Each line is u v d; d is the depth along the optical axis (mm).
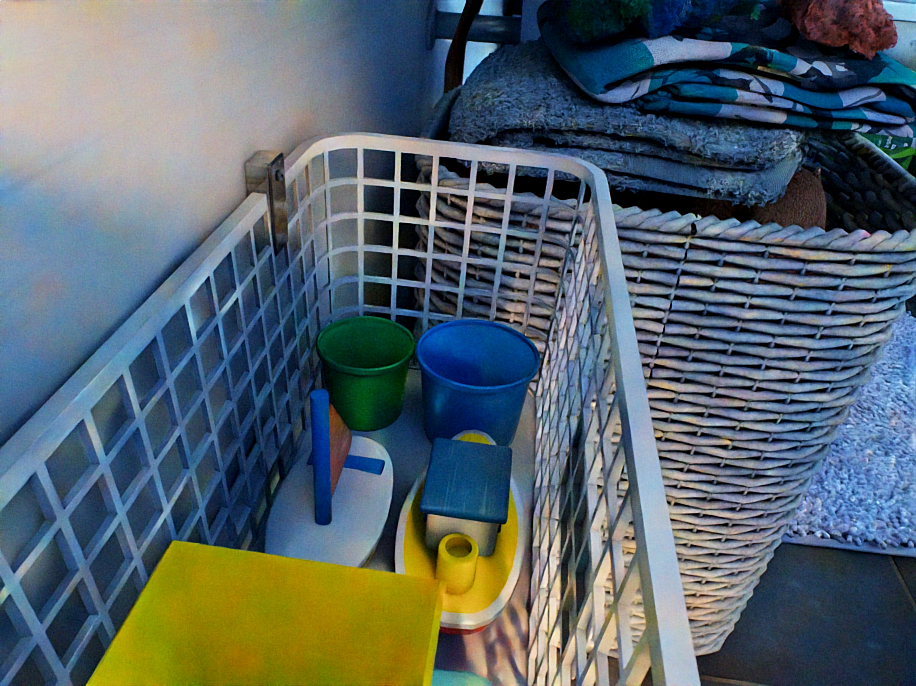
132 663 152
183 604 170
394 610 168
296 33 399
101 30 219
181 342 303
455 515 318
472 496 326
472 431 405
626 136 516
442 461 344
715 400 570
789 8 549
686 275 515
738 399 572
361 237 472
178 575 171
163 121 264
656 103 501
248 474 357
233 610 171
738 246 493
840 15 520
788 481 635
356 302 664
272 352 430
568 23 529
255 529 374
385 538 388
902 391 1241
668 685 147
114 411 256
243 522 357
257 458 402
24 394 205
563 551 291
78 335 228
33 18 189
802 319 523
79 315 227
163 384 263
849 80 509
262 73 356
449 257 471
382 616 169
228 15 308
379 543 385
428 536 336
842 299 509
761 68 509
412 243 1005
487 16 882
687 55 484
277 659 171
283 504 363
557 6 570
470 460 346
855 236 484
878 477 1040
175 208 282
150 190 261
